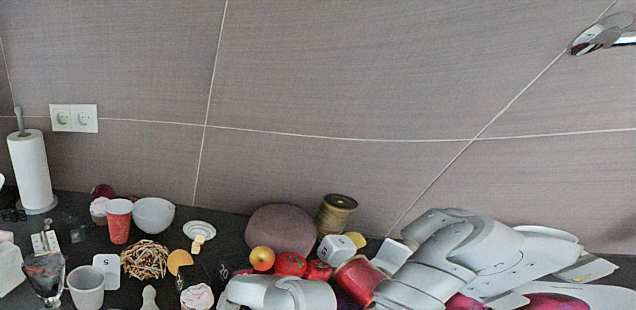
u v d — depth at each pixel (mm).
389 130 681
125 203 843
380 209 803
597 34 540
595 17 538
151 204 928
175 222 945
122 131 889
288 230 766
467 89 612
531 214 727
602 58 563
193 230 899
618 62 563
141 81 772
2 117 966
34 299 755
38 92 873
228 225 925
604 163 648
